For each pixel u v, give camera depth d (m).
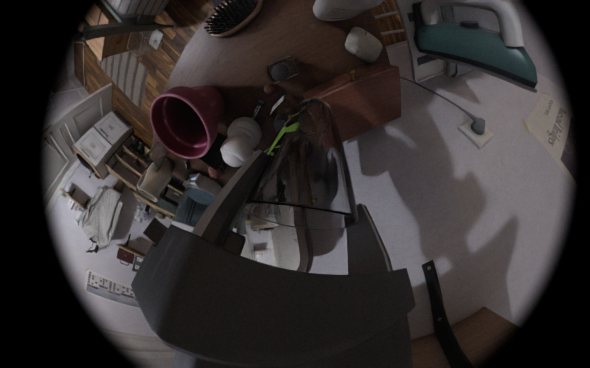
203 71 0.163
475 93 0.143
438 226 0.129
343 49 0.180
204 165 0.363
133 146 0.706
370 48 0.162
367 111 0.213
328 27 0.146
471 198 0.104
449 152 0.170
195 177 0.353
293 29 0.145
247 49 0.159
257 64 0.186
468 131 0.140
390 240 0.170
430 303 0.059
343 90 0.180
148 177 0.208
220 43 0.133
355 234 0.084
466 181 0.123
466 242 0.078
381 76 0.160
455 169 0.149
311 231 0.263
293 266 0.158
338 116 0.217
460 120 0.170
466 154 0.139
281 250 0.183
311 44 0.171
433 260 0.104
